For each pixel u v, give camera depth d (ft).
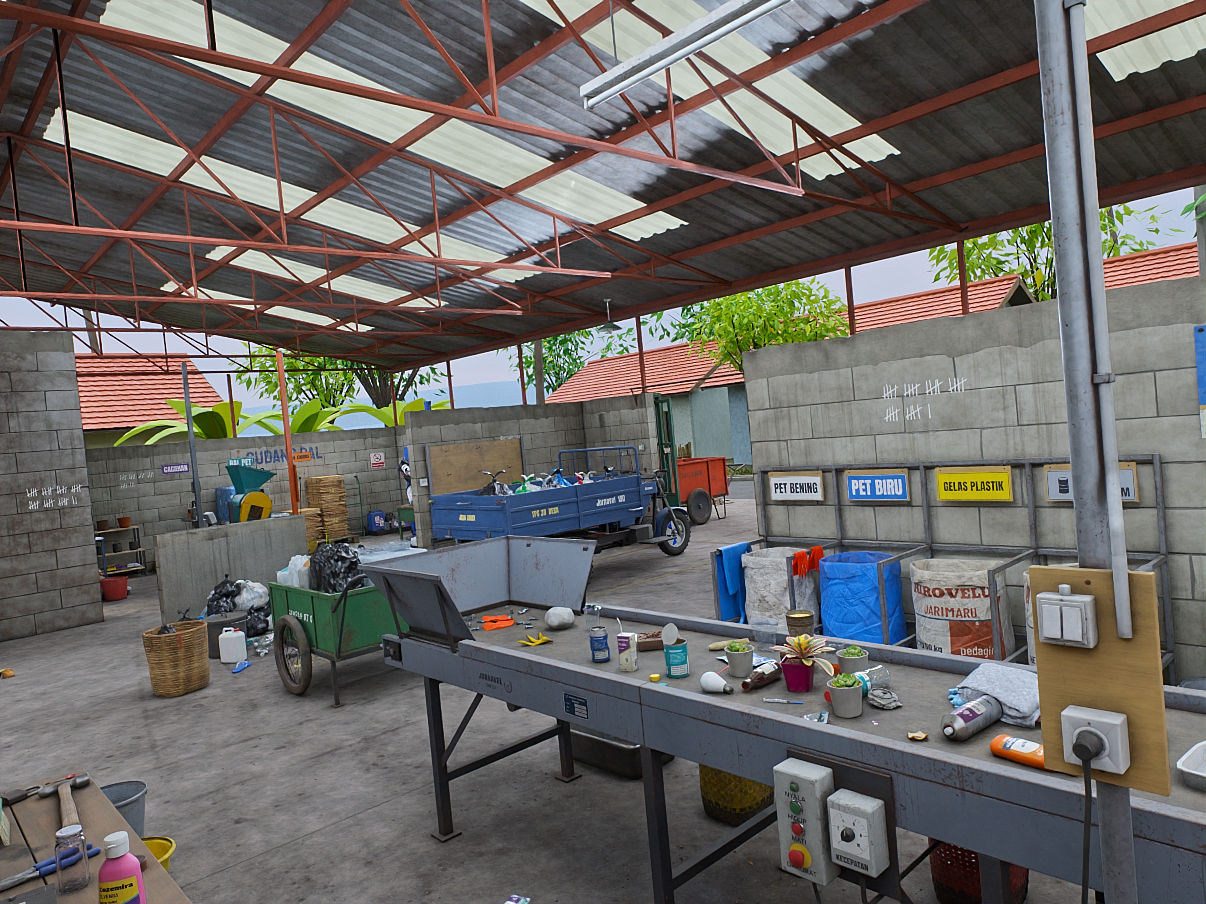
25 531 27.604
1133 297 12.313
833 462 16.365
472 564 12.640
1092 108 18.757
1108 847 4.384
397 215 27.593
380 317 41.270
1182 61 16.836
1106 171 21.903
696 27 7.838
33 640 26.778
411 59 18.302
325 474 48.856
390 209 26.950
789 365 16.924
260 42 17.900
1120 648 4.201
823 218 25.118
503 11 16.371
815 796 5.992
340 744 14.580
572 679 8.439
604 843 10.235
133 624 27.952
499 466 35.045
